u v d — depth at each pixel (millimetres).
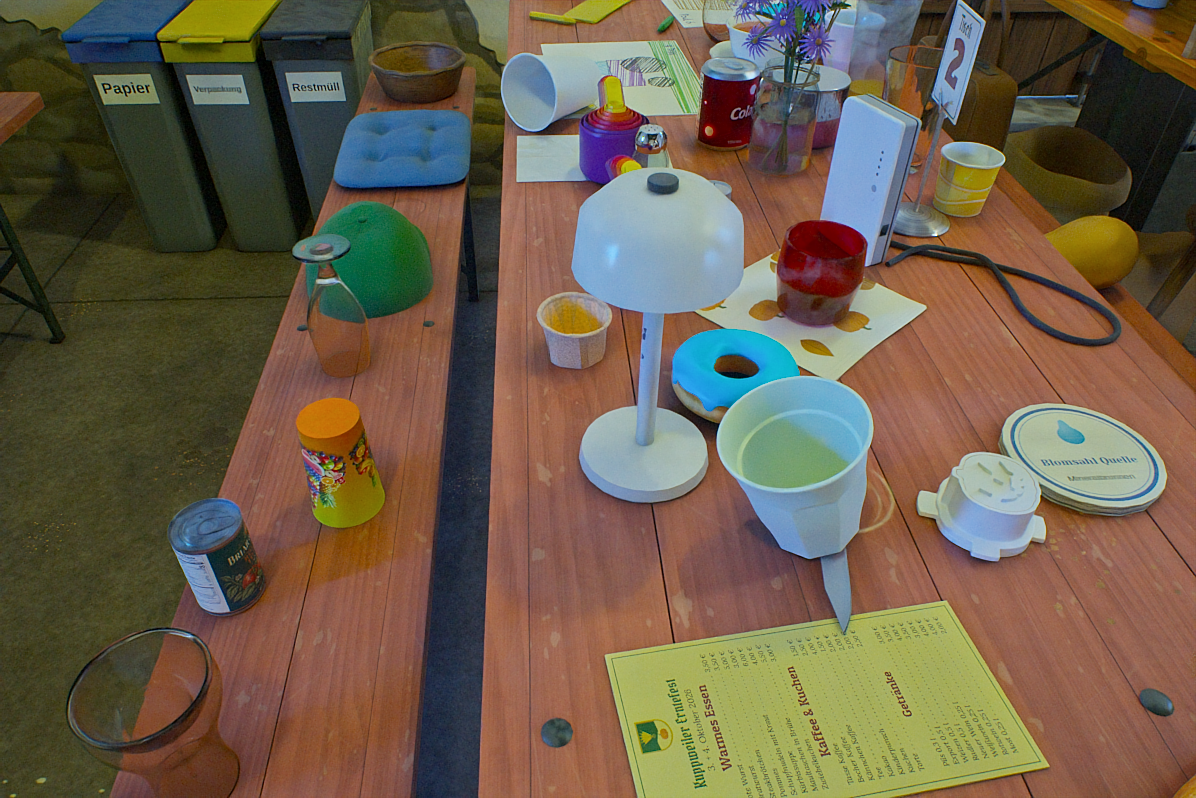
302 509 959
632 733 446
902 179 761
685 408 651
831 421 522
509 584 522
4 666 1346
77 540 1545
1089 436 616
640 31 1366
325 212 1500
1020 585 525
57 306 2123
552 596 515
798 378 519
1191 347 2034
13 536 1550
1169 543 552
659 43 1317
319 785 719
